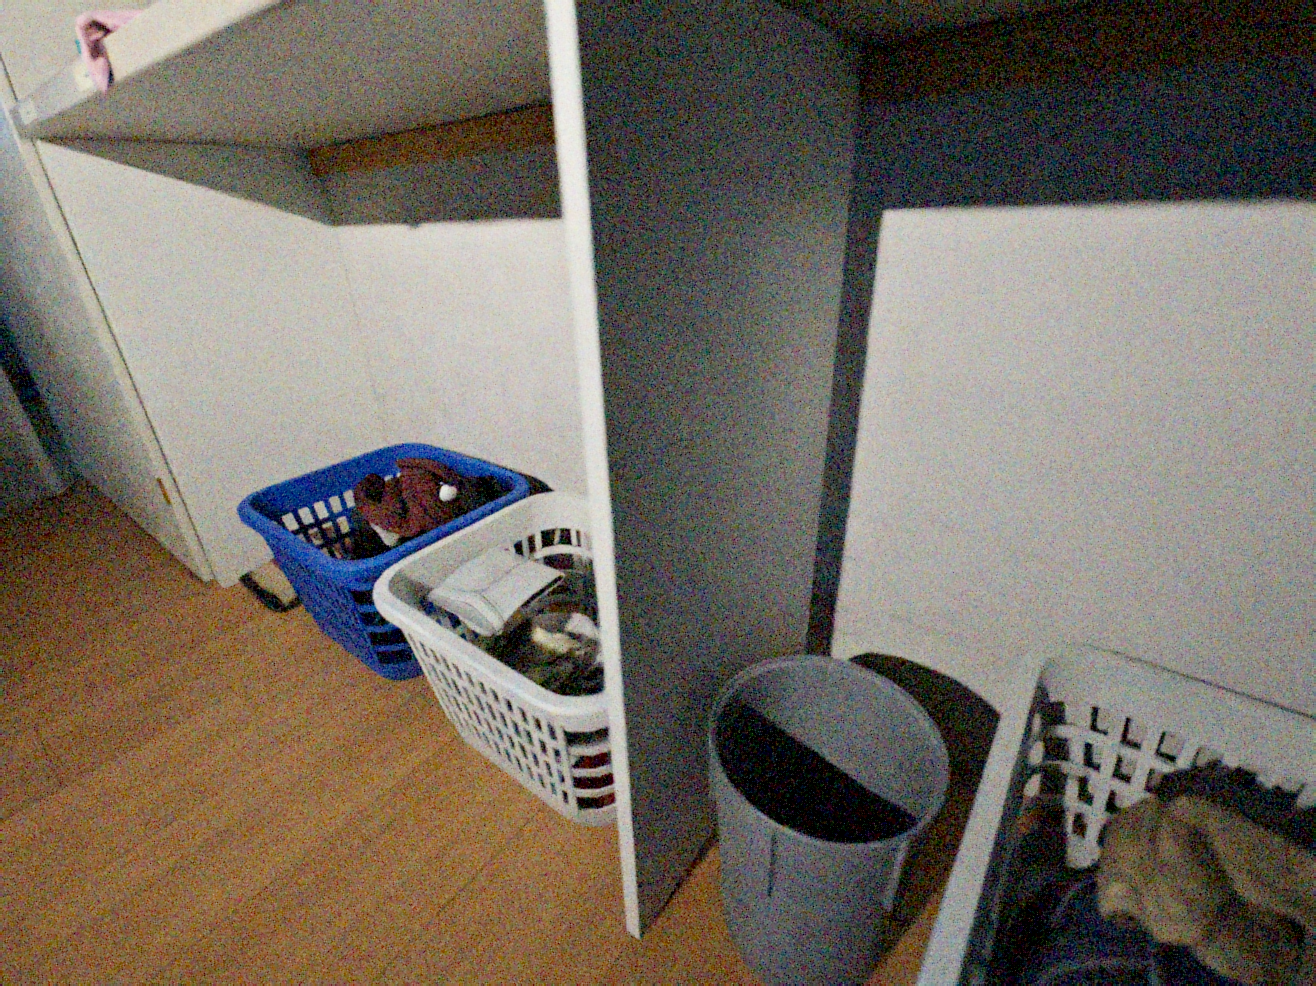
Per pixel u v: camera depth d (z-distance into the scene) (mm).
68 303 1090
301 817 766
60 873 709
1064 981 412
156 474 1162
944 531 701
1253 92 436
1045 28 478
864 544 772
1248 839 365
